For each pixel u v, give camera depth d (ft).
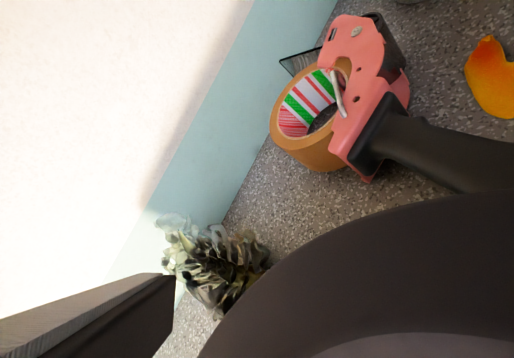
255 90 1.288
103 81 0.970
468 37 0.905
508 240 0.300
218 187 1.307
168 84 1.080
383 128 0.794
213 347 0.496
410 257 0.345
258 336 0.437
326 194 1.012
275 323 0.426
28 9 0.846
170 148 1.142
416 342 0.306
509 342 0.268
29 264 0.993
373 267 0.367
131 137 1.055
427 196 0.800
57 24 0.882
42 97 0.901
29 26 0.854
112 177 1.055
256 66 1.262
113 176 1.056
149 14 0.997
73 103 0.943
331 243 0.423
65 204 1.000
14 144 0.895
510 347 0.266
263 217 1.170
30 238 0.975
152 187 1.142
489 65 0.811
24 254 0.978
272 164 1.256
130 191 1.100
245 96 1.268
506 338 0.270
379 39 0.851
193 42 1.094
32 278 1.008
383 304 0.340
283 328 0.413
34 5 0.851
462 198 0.343
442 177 0.662
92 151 1.002
